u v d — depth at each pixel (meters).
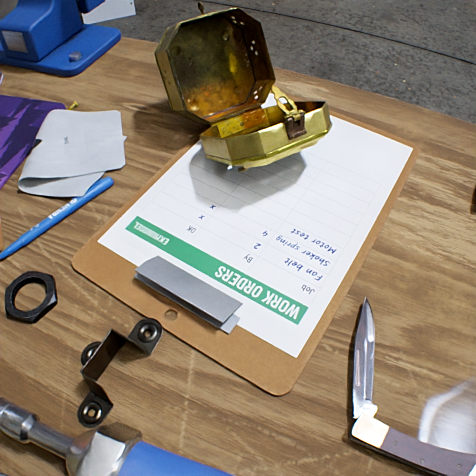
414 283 0.377
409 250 0.399
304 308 0.362
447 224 0.416
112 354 0.337
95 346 0.346
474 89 2.087
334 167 0.460
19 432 0.272
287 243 0.402
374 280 0.381
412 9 2.657
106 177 0.452
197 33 0.479
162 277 0.368
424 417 0.306
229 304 0.357
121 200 0.445
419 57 2.267
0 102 0.558
